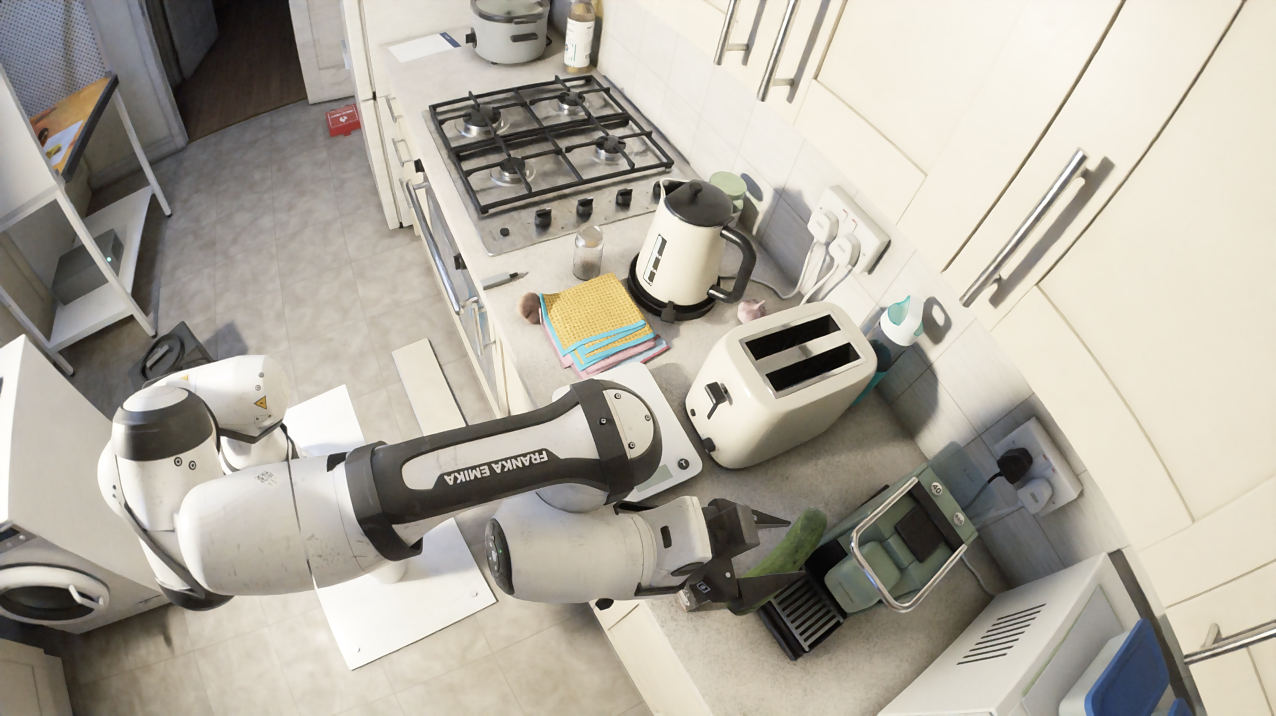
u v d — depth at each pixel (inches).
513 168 44.80
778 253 44.38
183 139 91.65
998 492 31.45
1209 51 6.68
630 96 55.27
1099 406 13.63
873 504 26.04
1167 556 11.66
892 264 34.22
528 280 39.71
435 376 72.95
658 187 46.33
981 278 15.08
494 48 54.68
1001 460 28.17
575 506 19.08
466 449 15.36
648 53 49.28
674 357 38.03
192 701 41.86
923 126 16.66
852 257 34.82
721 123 44.31
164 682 41.68
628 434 17.18
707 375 31.34
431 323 78.29
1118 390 13.01
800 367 31.10
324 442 37.67
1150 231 10.65
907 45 15.69
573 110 52.66
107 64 50.17
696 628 28.19
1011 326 16.11
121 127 76.92
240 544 12.15
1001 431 30.12
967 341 30.71
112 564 35.99
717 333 39.83
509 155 45.17
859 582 22.51
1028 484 27.12
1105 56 9.64
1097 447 13.98
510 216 42.79
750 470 34.18
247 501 12.75
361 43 56.61
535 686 54.12
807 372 32.56
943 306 31.58
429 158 45.90
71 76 46.55
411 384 71.61
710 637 28.00
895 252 33.62
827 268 39.94
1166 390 11.37
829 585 24.15
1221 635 9.28
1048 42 11.04
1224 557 9.45
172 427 12.91
